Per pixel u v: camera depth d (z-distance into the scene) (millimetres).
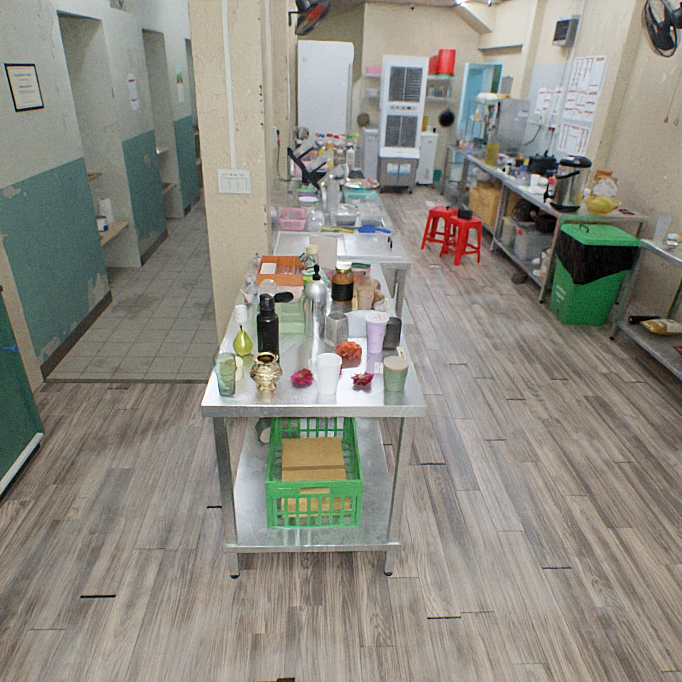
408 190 8453
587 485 2480
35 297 2982
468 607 1886
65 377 3129
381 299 2189
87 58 3981
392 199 7813
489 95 6995
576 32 5517
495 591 1950
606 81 4760
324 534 1915
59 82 3225
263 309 1602
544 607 1898
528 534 2200
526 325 4051
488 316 4173
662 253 3309
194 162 6932
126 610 1821
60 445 2580
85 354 3381
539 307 4379
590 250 3729
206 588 1912
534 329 3993
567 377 3371
